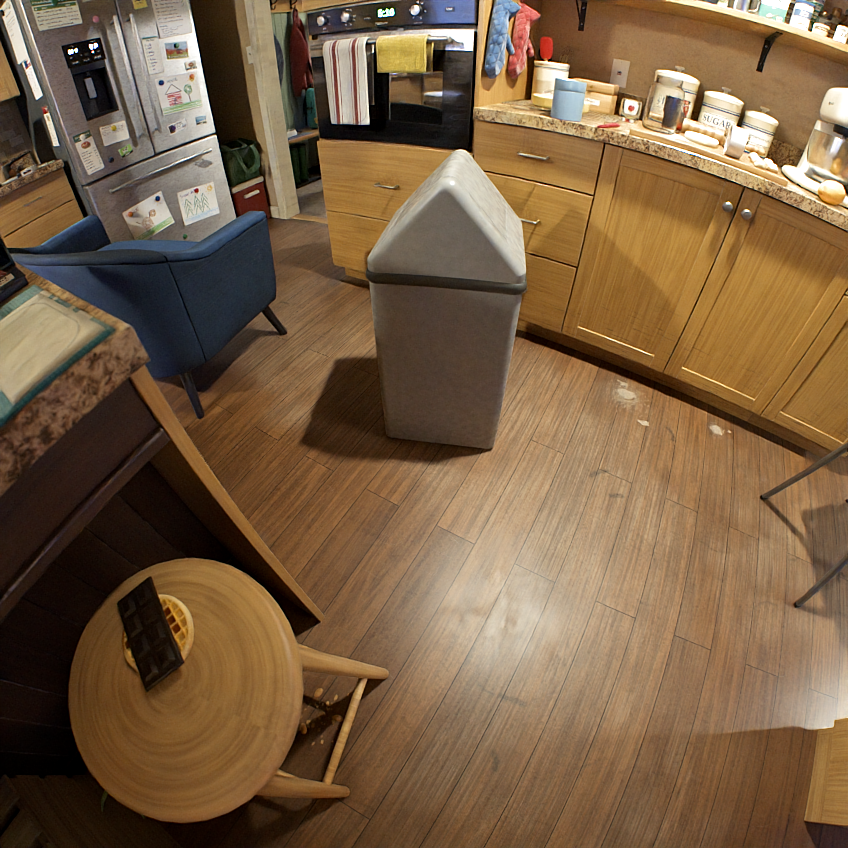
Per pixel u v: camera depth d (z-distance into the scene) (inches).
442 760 30.72
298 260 89.11
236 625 16.49
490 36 38.07
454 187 29.06
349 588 41.63
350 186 63.37
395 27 41.78
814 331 40.76
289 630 16.79
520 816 27.18
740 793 25.89
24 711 19.72
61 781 19.75
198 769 12.22
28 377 9.53
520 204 52.38
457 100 45.29
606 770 29.36
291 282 82.28
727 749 29.01
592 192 46.16
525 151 46.53
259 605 17.14
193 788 11.66
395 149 54.76
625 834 25.20
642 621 38.83
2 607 9.85
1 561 9.86
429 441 53.68
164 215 77.89
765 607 38.43
